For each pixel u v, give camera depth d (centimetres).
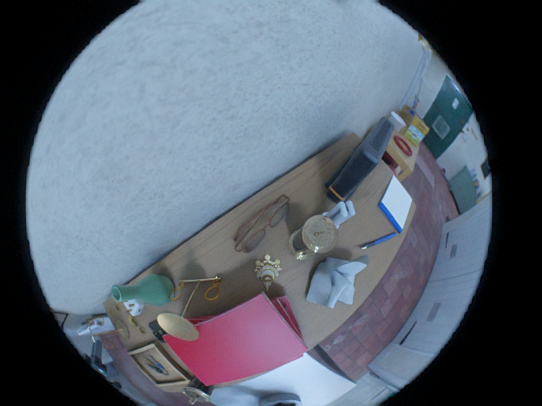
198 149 16.4
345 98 25.2
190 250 27.7
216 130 15.9
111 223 13.5
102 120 5.8
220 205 30.9
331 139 40.4
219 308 23.4
